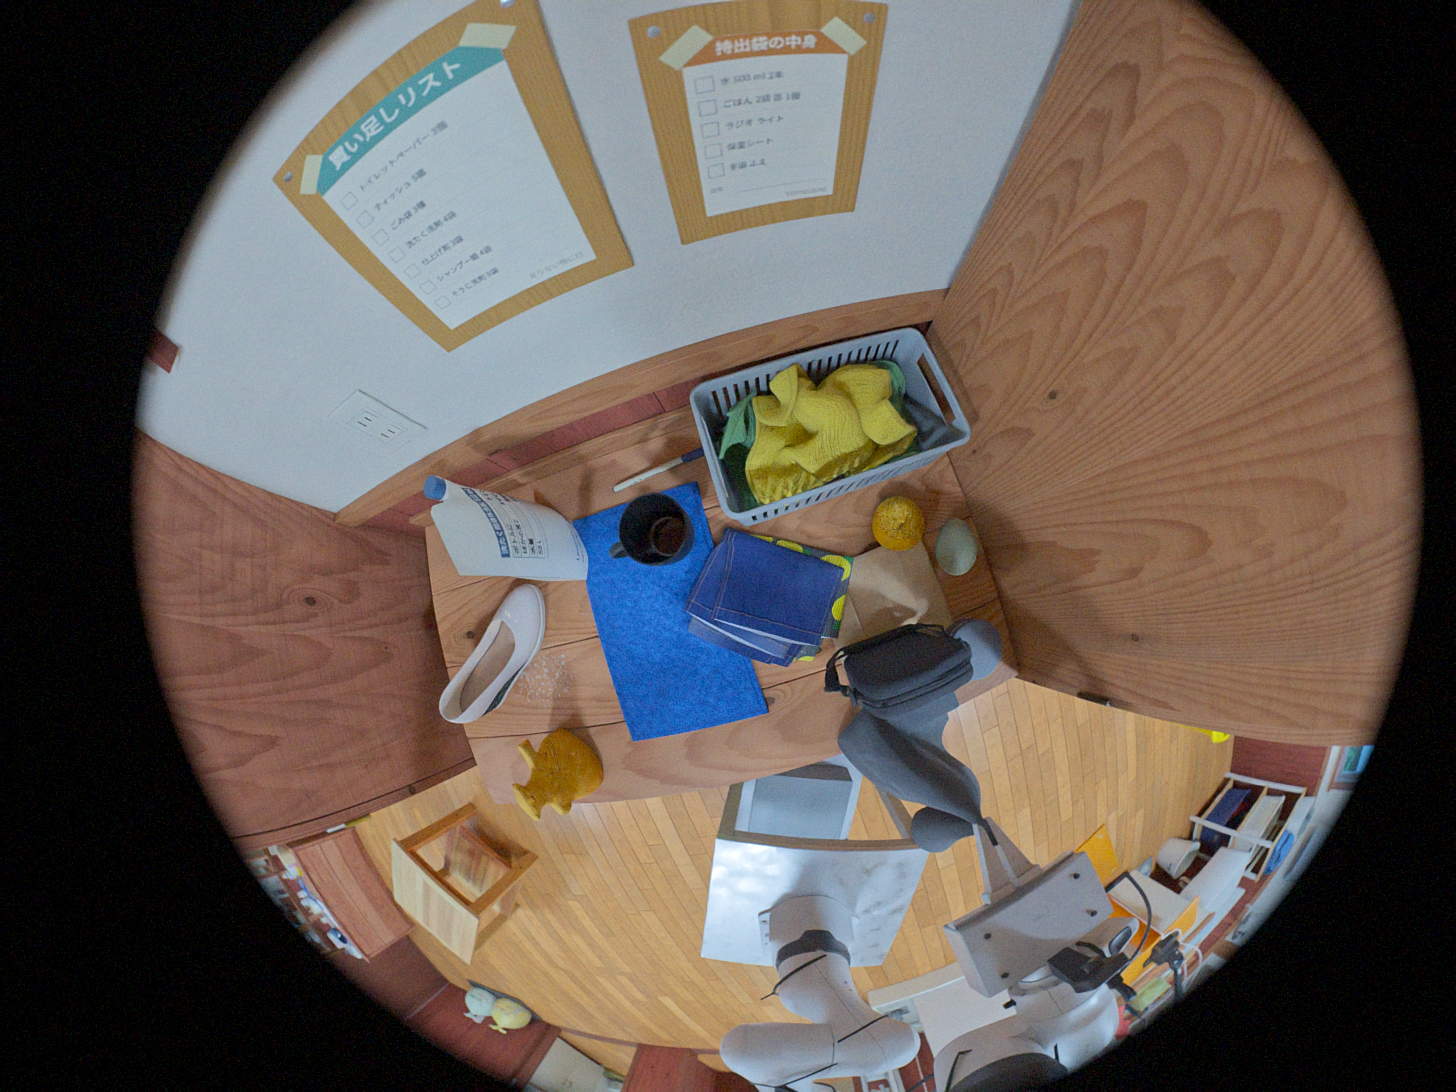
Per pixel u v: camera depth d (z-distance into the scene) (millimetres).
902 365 548
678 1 91
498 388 362
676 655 504
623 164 196
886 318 461
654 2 87
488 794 1092
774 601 504
